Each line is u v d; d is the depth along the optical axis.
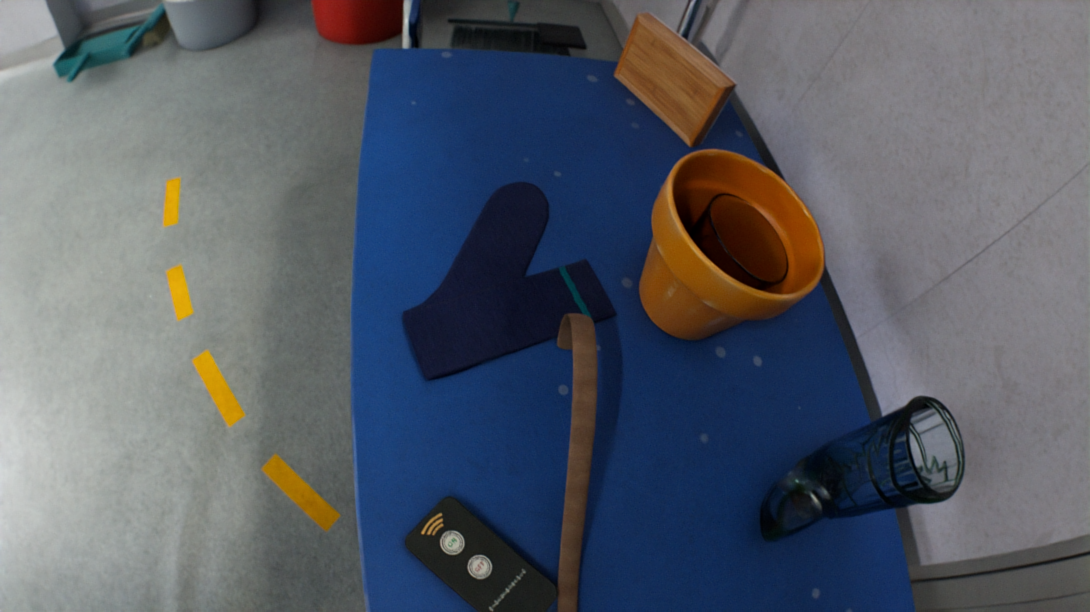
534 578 0.312
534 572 0.314
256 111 0.845
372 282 0.399
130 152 0.742
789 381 0.440
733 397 0.419
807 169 0.632
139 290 0.632
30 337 0.541
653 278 0.397
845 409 0.439
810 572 0.354
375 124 0.483
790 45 0.620
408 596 0.295
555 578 0.321
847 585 0.353
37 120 0.725
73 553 0.433
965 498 0.389
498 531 0.330
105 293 0.613
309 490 0.572
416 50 0.557
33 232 0.617
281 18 1.005
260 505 0.547
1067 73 0.244
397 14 0.973
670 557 0.343
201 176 0.751
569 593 0.314
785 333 0.466
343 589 0.525
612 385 0.401
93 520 0.465
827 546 0.368
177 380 0.590
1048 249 0.301
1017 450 0.332
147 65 0.859
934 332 0.445
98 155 0.722
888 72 0.462
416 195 0.450
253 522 0.534
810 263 0.356
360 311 0.385
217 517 0.524
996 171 0.348
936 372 0.442
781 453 0.403
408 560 0.307
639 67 0.566
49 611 0.379
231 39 0.928
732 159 0.380
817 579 0.352
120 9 0.908
